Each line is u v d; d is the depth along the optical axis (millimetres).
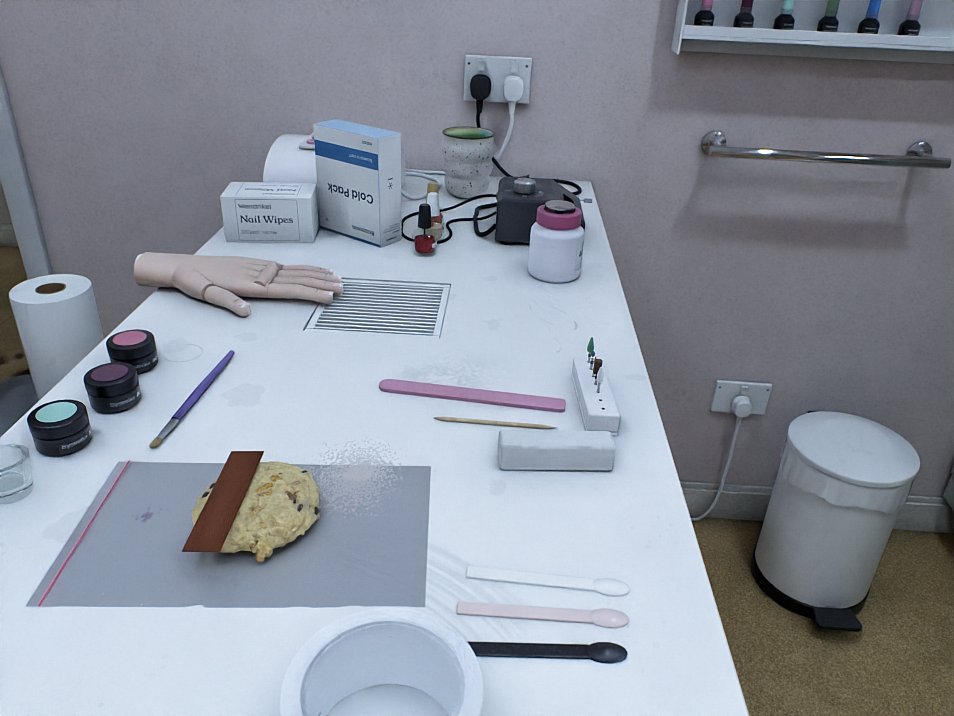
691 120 1320
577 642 463
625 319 870
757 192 1375
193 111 1356
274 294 864
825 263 1434
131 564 505
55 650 443
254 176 1408
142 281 879
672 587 506
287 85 1326
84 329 1078
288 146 1164
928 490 1675
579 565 521
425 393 704
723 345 1528
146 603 477
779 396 1579
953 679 1362
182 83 1334
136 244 1487
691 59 1273
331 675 405
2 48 1321
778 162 1347
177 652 445
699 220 1406
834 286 1455
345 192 1040
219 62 1314
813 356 1530
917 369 1532
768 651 1400
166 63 1319
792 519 1424
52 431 591
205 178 1415
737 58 1268
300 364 750
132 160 1406
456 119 1340
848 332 1500
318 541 532
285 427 653
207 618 468
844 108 1298
